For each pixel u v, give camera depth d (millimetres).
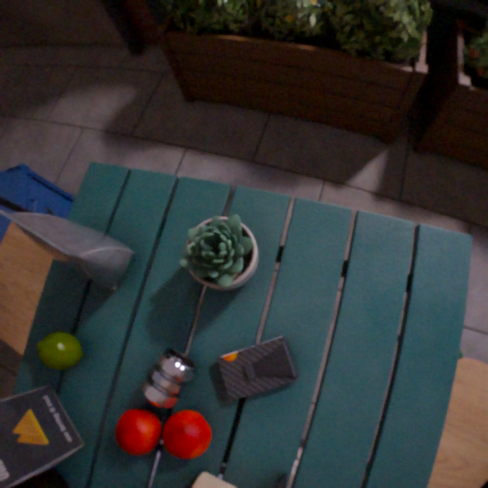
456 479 481
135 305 417
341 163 1188
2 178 1051
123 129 1406
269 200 424
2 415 311
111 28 1468
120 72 1525
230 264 323
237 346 378
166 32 1006
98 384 391
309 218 408
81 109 1496
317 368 356
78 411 384
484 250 1006
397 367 341
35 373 408
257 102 1238
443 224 1059
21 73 1704
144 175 467
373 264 379
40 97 1592
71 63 1629
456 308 346
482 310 953
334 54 867
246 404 357
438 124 956
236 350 377
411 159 1147
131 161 1345
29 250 778
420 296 358
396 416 325
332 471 319
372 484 306
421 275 365
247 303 391
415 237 386
